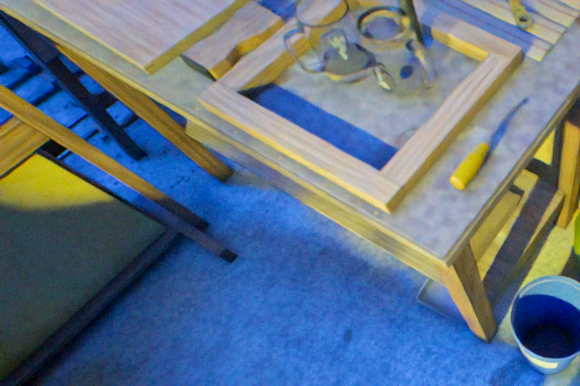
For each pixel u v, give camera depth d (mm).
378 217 559
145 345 1253
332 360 1252
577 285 985
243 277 1340
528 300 1049
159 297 1309
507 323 1309
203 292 1318
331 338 1276
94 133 1527
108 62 644
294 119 614
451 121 590
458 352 1271
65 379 1211
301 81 641
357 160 562
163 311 1293
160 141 1522
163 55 637
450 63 663
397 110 626
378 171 557
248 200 1443
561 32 691
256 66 617
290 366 1242
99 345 1249
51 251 1096
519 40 682
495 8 709
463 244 568
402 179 553
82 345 1248
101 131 1509
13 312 1091
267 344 1264
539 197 1221
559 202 1224
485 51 641
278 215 1425
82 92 1270
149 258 1290
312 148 567
